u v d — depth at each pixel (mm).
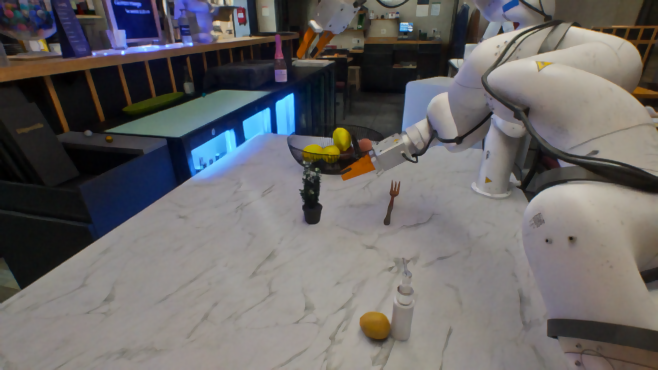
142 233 938
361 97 6252
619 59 388
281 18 7013
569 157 312
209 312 677
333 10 793
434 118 773
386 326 599
